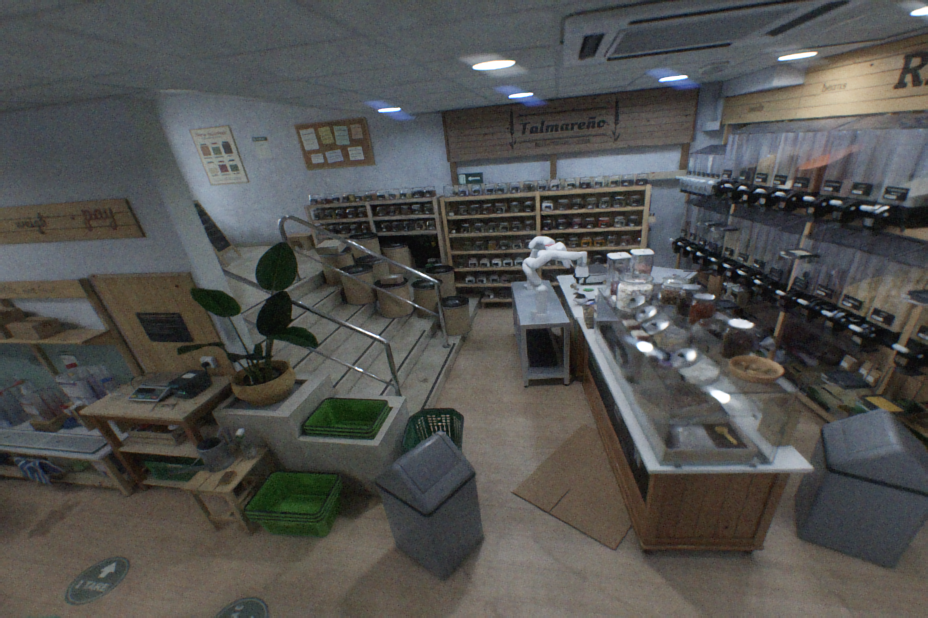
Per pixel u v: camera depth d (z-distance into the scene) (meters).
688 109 4.207
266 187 5.627
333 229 5.371
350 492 2.769
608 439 2.846
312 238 5.587
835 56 2.850
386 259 3.925
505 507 2.560
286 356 3.339
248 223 5.960
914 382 2.723
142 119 2.164
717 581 2.043
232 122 5.267
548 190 4.786
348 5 1.071
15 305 2.927
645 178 4.591
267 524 2.444
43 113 2.143
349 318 3.991
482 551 2.298
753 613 1.898
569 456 2.911
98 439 2.881
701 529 2.072
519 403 3.551
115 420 2.599
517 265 5.189
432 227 5.107
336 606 2.084
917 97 2.362
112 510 2.804
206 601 2.164
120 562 2.423
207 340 2.726
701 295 2.056
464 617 1.986
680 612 1.928
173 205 2.337
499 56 1.899
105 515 2.768
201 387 2.668
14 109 2.139
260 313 2.492
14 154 2.301
